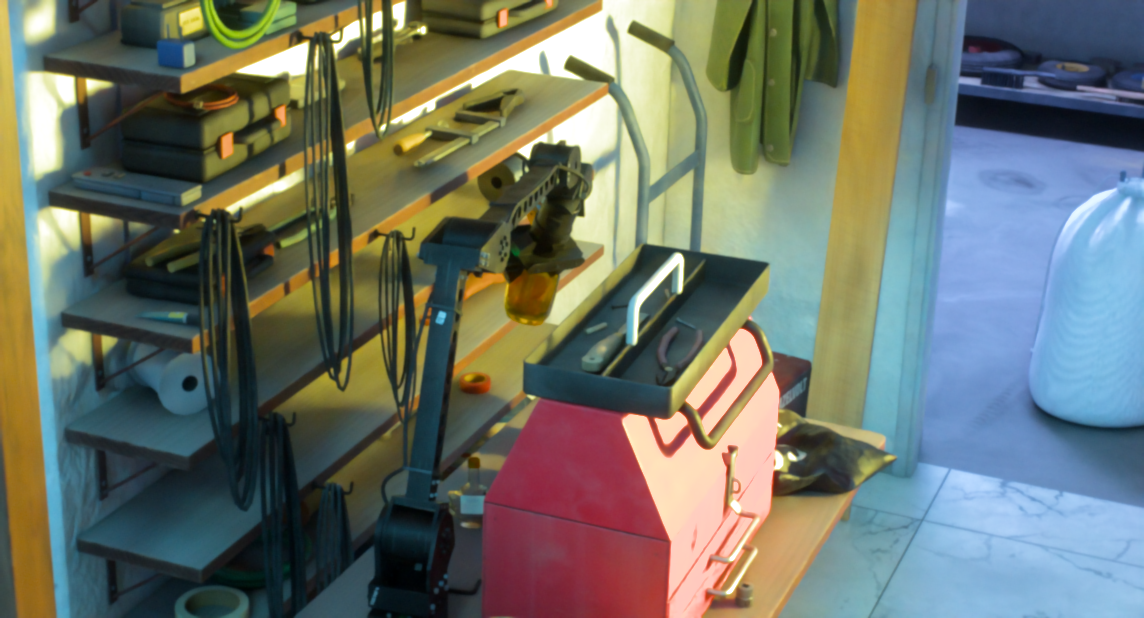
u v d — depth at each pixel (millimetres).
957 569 4257
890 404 4621
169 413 2583
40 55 2360
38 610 2233
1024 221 6496
